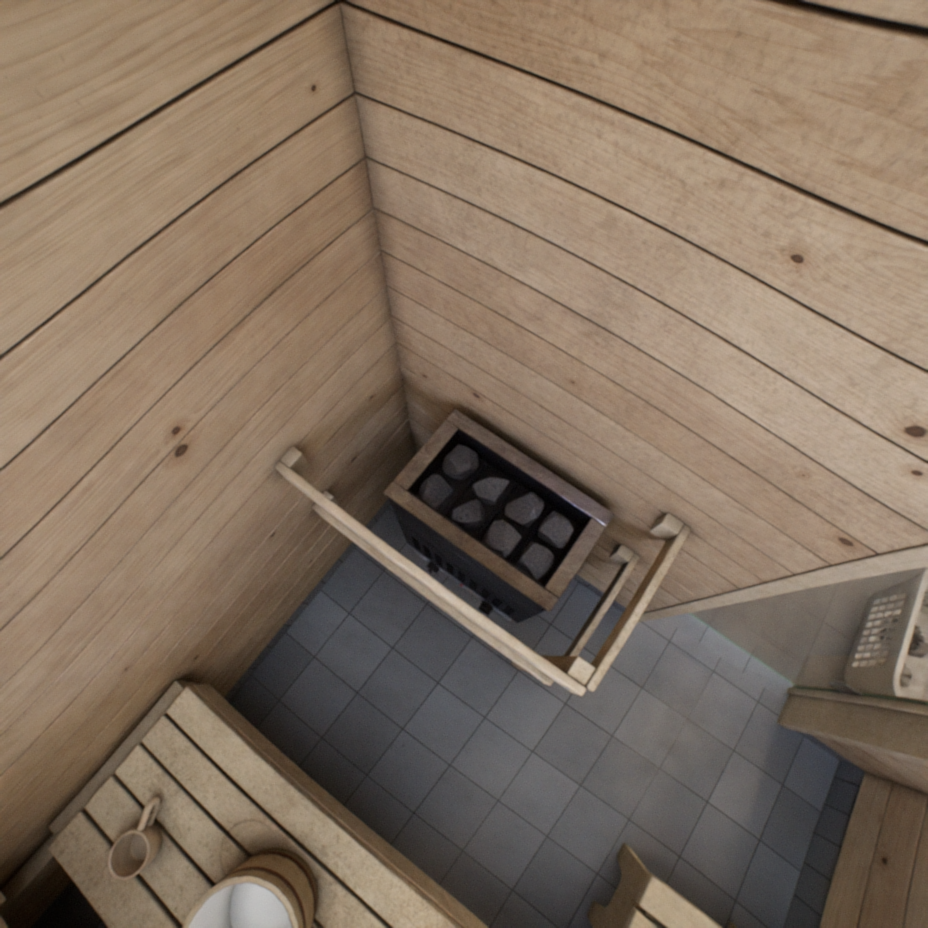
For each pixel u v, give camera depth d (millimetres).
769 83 316
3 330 390
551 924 1309
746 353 516
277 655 1607
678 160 394
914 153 302
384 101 535
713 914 1319
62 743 827
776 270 416
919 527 535
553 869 1363
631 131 399
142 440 605
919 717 1095
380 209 715
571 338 693
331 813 980
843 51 287
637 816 1418
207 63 400
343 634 1638
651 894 1105
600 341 658
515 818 1421
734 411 594
